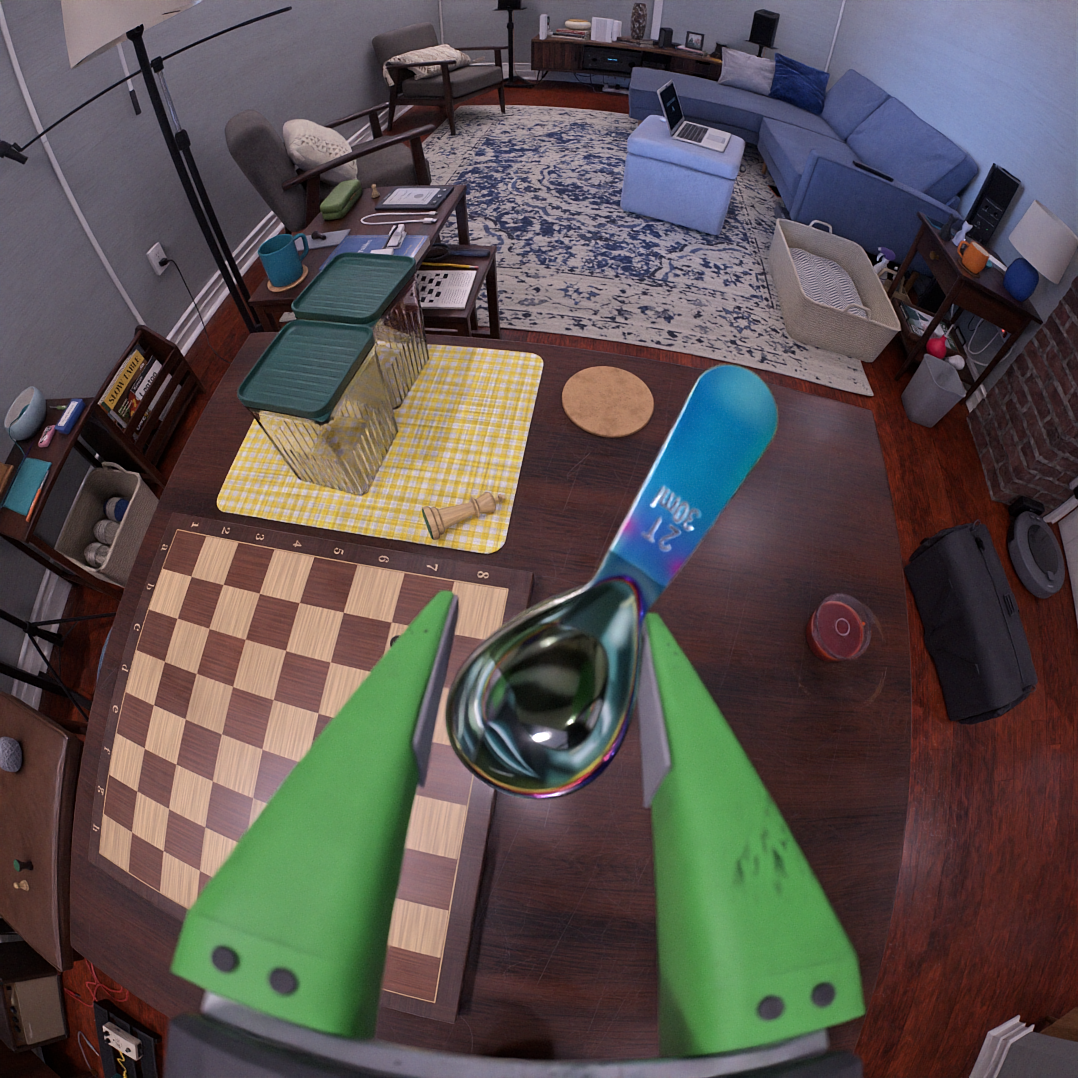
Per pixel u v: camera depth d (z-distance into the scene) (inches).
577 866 14.21
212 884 2.22
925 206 56.07
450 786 14.56
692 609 17.91
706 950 2.34
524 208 78.52
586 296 67.30
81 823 13.04
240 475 19.98
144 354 50.45
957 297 47.07
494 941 13.02
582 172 86.12
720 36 97.50
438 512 18.07
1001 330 52.25
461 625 16.75
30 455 34.07
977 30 29.42
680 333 64.54
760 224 80.30
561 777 5.11
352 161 55.45
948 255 45.09
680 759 3.68
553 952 12.88
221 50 41.31
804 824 14.54
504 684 5.65
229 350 64.12
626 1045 11.15
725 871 2.78
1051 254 32.82
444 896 13.03
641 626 4.89
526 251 72.18
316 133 51.28
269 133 44.08
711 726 3.97
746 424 4.97
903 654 17.07
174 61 34.43
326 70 69.64
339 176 55.70
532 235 74.35
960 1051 22.58
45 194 27.63
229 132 44.39
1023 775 39.02
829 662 17.03
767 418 4.98
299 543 17.88
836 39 83.55
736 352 63.52
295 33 54.18
